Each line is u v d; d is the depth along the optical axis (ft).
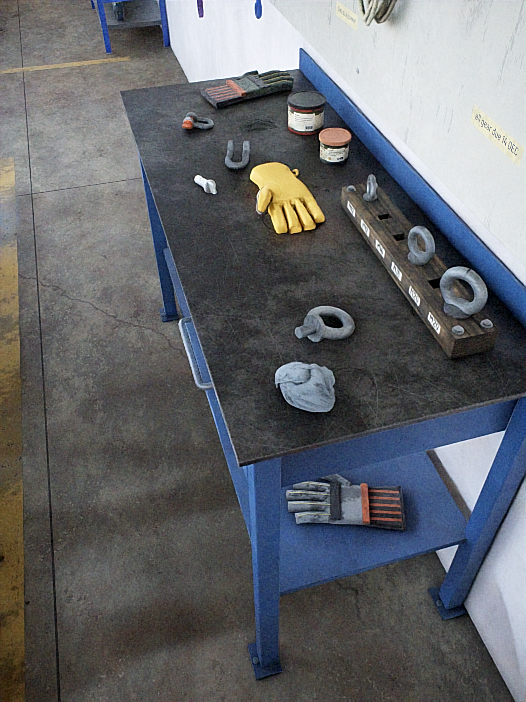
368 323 3.638
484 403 3.207
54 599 5.352
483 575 4.820
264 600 4.093
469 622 5.180
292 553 4.499
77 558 5.611
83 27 15.473
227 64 9.475
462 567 4.747
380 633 5.121
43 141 11.289
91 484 6.155
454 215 4.073
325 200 4.592
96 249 8.945
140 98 5.881
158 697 4.810
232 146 5.000
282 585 4.333
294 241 4.230
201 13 9.011
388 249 3.905
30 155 10.924
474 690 4.825
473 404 3.195
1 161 10.771
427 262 3.796
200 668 4.949
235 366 3.404
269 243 4.217
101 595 5.371
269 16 7.051
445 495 4.824
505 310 3.704
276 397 3.242
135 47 14.522
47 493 6.091
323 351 3.478
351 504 4.686
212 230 4.334
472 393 3.248
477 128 3.448
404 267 3.770
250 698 4.796
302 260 4.078
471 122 3.490
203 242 4.234
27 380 7.152
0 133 11.514
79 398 6.950
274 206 4.399
